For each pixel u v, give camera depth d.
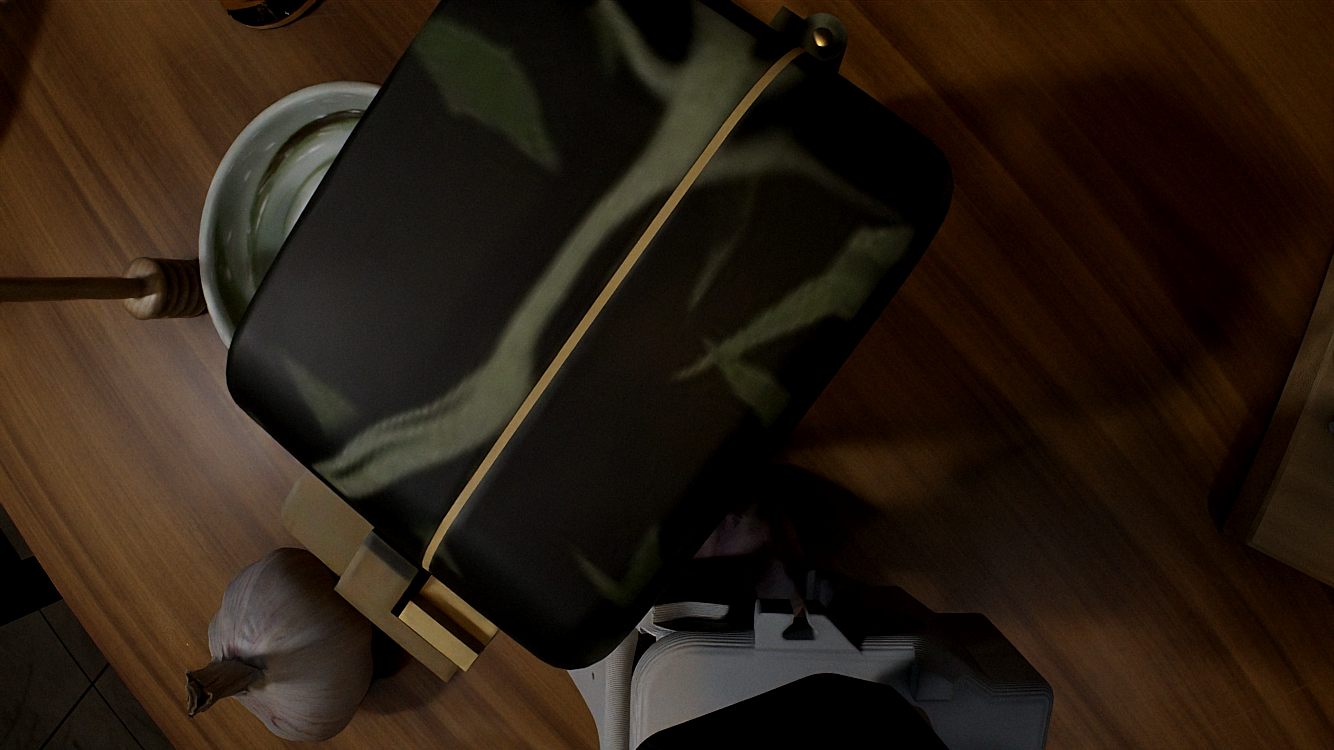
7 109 0.259
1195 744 0.210
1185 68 0.197
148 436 0.257
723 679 0.107
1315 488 0.184
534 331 0.077
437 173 0.078
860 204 0.072
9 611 0.311
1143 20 0.198
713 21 0.076
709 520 0.078
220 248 0.225
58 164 0.256
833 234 0.072
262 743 0.260
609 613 0.079
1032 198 0.208
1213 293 0.201
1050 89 0.205
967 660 0.109
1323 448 0.183
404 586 0.089
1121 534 0.211
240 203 0.227
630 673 0.137
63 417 0.264
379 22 0.233
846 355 0.076
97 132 0.252
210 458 0.253
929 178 0.074
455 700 0.246
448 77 0.077
